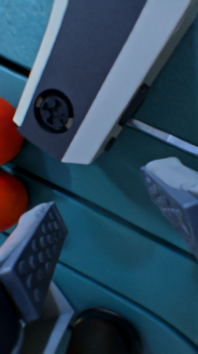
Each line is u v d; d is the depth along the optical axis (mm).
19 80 155
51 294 230
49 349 201
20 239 53
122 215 173
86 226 187
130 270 191
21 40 144
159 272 184
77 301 224
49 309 239
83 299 221
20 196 164
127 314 212
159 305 197
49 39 84
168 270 181
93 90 86
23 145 173
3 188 154
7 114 137
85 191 174
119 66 81
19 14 140
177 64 126
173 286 185
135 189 162
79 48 82
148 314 207
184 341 204
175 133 140
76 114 91
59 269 214
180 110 135
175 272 180
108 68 82
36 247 53
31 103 95
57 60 86
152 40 75
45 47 86
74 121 93
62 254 206
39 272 50
